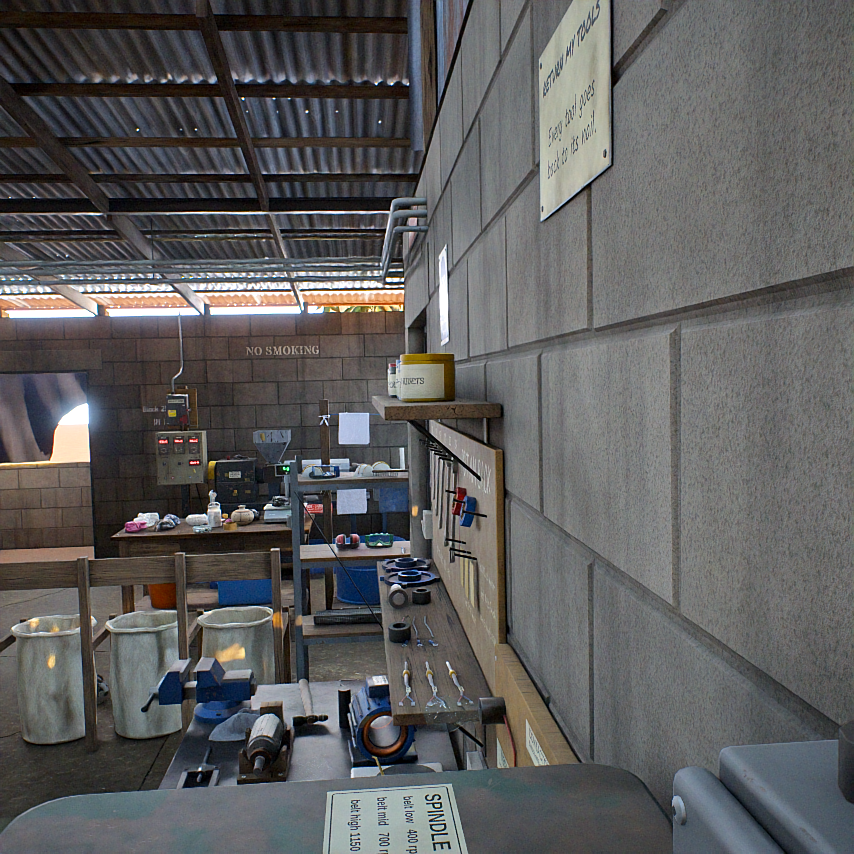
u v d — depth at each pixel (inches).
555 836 22.29
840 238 15.70
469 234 66.36
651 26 25.51
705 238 21.75
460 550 65.89
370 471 165.71
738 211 19.84
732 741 21.09
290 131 169.18
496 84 52.26
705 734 22.75
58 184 195.19
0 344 311.53
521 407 47.04
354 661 207.49
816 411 16.76
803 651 17.48
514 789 24.90
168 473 296.93
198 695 92.37
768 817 12.40
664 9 24.39
